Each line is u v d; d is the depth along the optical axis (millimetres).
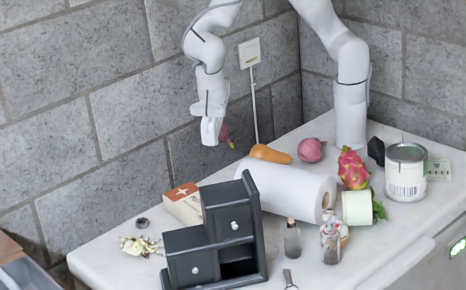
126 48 1956
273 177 1747
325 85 2423
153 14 1983
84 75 1890
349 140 2047
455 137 2102
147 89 2048
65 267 2039
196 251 1525
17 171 1839
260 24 2280
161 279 1607
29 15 1732
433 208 1769
